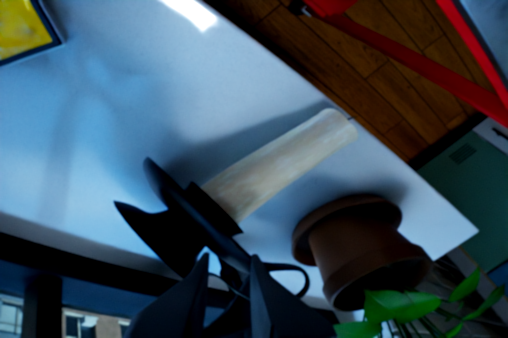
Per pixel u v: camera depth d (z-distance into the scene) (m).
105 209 0.346
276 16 1.054
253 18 1.041
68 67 0.245
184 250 0.263
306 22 1.091
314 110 0.330
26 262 0.326
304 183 0.393
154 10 0.235
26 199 0.312
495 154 1.381
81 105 0.268
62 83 0.252
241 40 0.267
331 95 1.308
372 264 0.352
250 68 0.285
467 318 0.318
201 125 0.310
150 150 0.314
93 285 0.369
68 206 0.331
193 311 0.138
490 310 1.413
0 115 0.254
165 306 0.140
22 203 0.314
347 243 0.389
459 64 1.358
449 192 1.436
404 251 0.360
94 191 0.327
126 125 0.291
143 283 0.416
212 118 0.308
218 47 0.266
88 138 0.289
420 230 0.539
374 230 0.395
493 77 0.352
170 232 0.263
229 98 0.299
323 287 0.388
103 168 0.313
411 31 1.202
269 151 0.296
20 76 0.239
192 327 0.136
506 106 0.402
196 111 0.299
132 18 0.235
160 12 0.237
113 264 0.408
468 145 1.480
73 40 0.234
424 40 1.240
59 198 0.322
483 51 0.312
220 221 0.269
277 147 0.297
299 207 0.419
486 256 1.214
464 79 0.537
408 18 1.163
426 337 0.661
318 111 0.332
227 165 0.348
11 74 0.236
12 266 0.318
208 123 0.311
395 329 0.586
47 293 0.325
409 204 0.479
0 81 0.237
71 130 0.280
